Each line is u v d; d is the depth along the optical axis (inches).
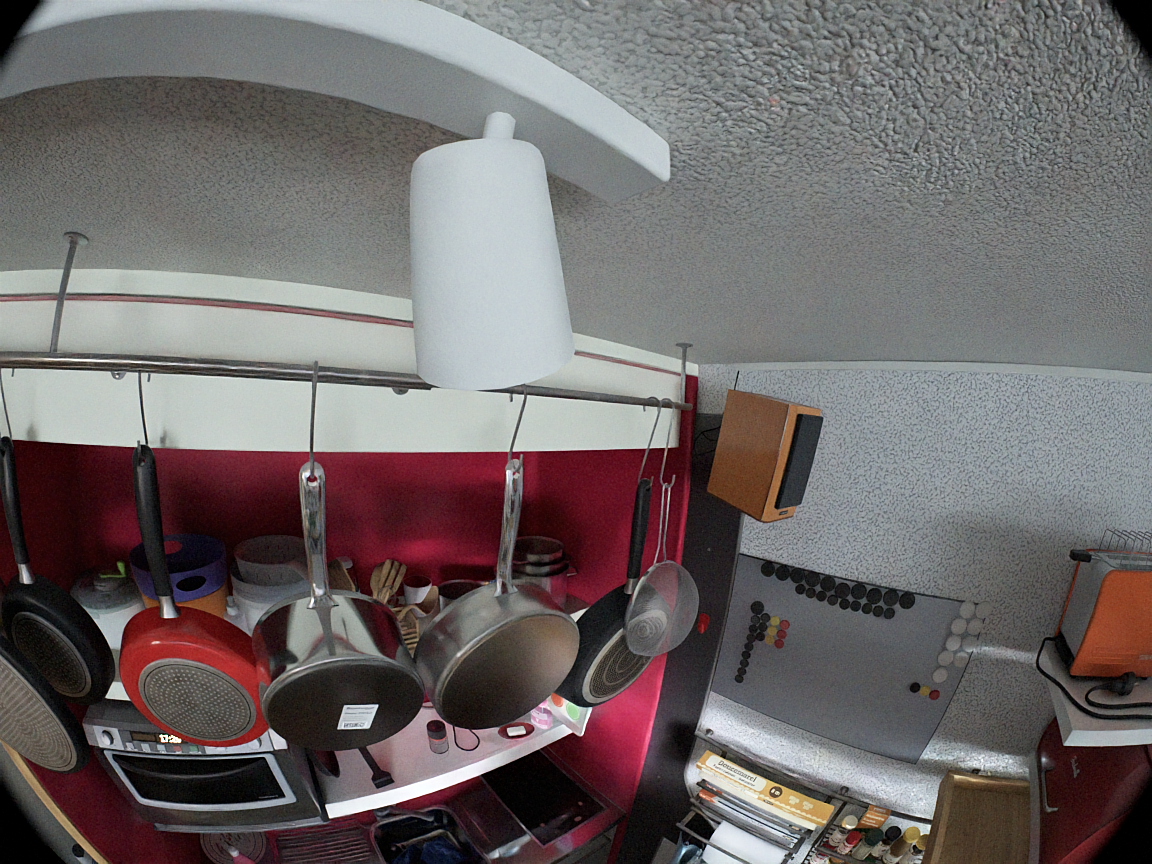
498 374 4.49
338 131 5.26
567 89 4.33
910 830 10.57
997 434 15.41
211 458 26.88
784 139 5.22
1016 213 3.96
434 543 43.86
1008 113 2.01
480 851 27.59
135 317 9.36
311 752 22.21
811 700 23.20
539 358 4.67
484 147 3.41
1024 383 13.70
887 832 11.83
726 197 7.68
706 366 34.42
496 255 3.93
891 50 2.39
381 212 8.90
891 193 5.65
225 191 6.08
